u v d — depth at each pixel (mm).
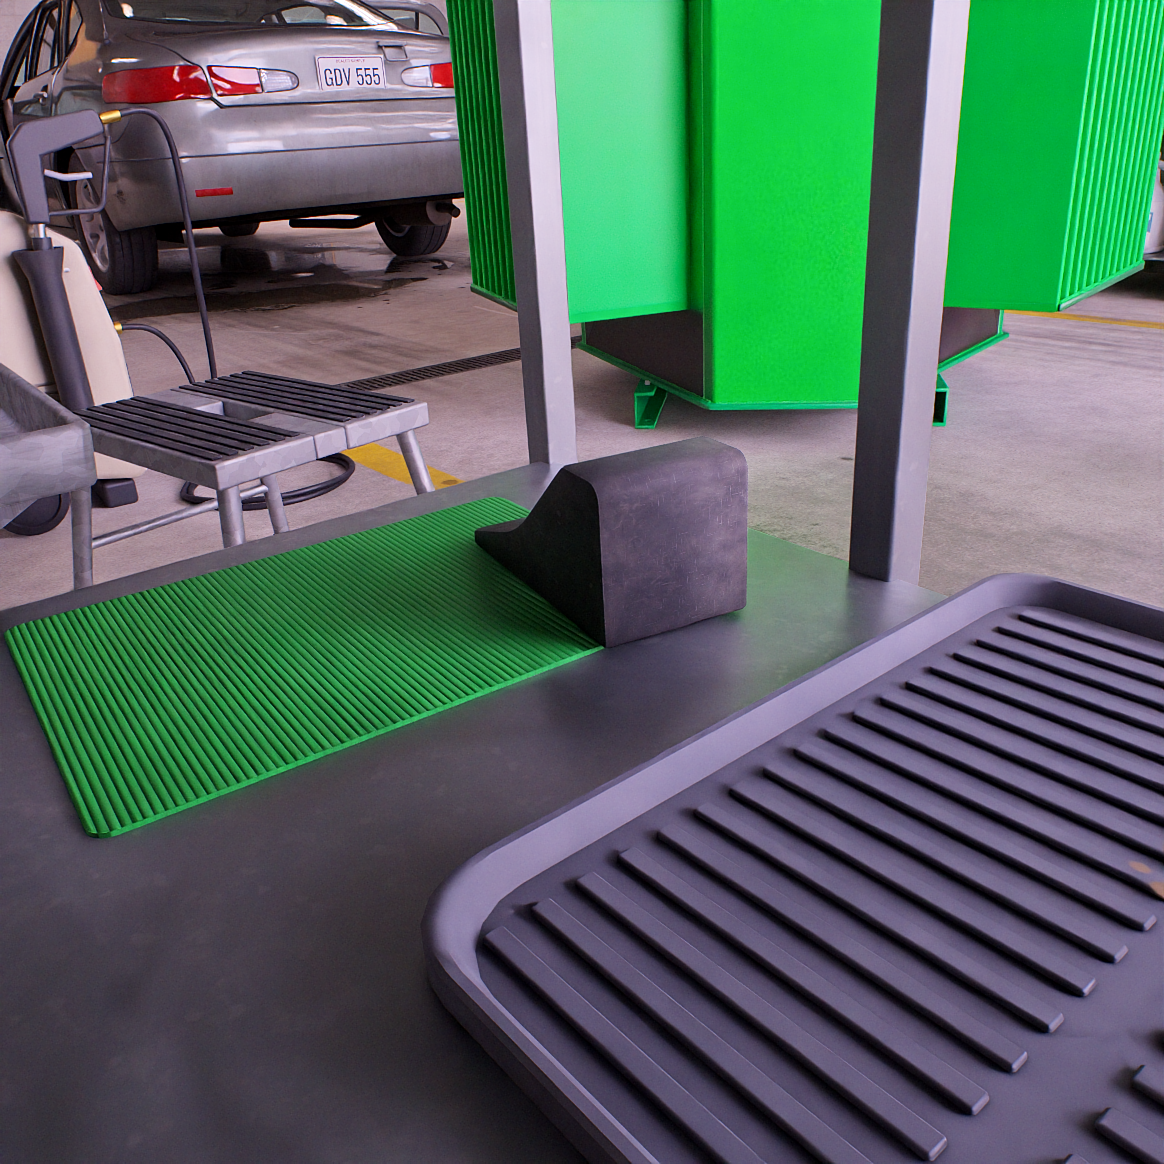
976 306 1847
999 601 598
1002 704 502
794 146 1788
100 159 4271
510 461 2032
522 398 2507
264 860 432
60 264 1663
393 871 421
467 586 676
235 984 369
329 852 435
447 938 359
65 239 1708
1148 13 1817
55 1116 322
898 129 553
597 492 544
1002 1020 329
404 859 428
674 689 543
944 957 350
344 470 2041
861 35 1702
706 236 1894
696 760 459
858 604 624
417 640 607
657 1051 326
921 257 572
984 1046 316
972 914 368
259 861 432
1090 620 577
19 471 737
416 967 371
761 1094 305
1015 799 433
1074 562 1435
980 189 1772
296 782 484
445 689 551
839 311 1889
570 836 417
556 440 920
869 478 638
